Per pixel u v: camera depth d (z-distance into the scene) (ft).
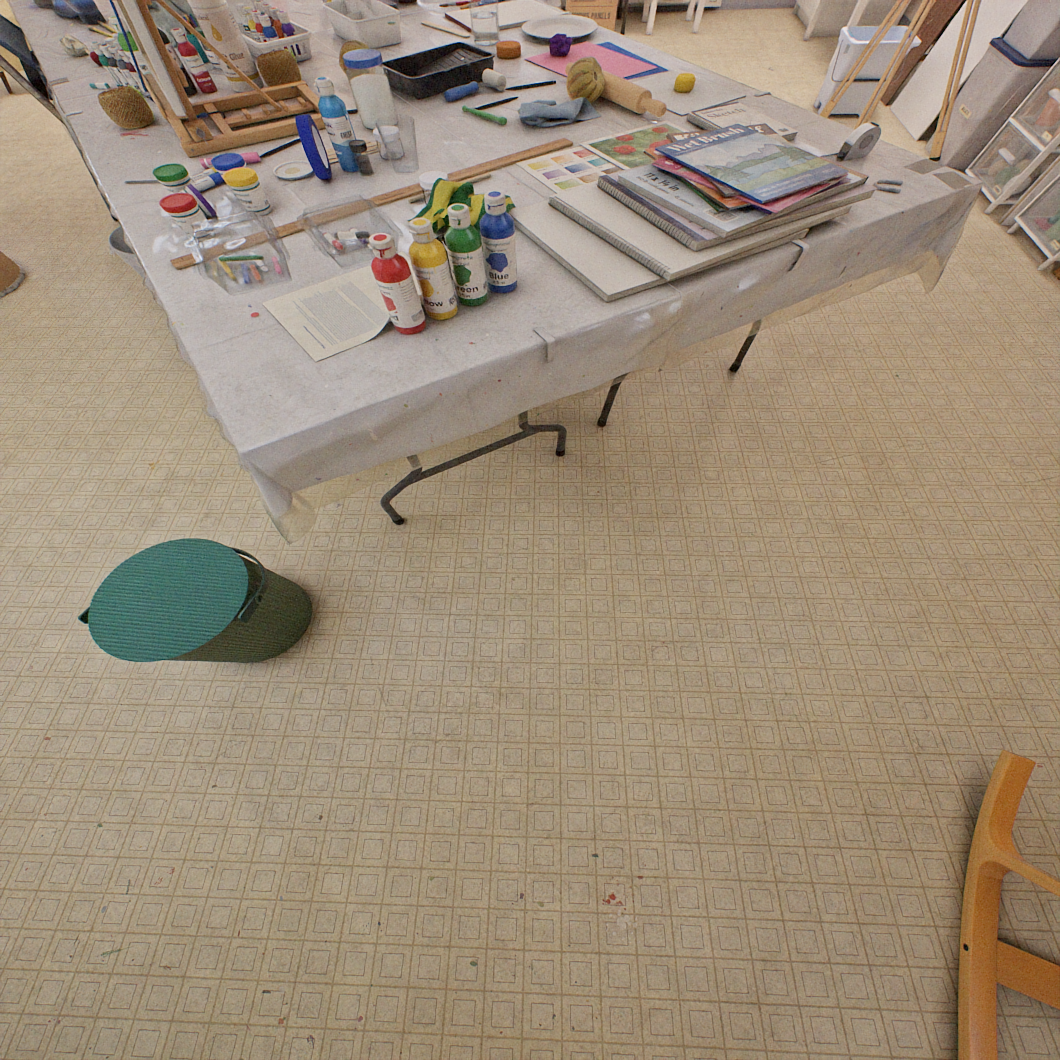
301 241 2.909
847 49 7.598
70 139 8.814
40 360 5.799
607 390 5.298
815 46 10.073
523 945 2.969
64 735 3.654
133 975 2.948
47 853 3.277
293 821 3.332
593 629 3.955
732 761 3.444
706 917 3.013
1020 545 4.229
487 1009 2.829
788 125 3.494
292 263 2.800
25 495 4.795
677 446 4.882
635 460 4.808
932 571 4.129
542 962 2.927
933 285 6.051
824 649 3.823
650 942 2.960
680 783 3.384
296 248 2.875
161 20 4.598
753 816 3.274
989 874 2.997
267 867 3.204
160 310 6.221
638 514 4.493
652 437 4.949
